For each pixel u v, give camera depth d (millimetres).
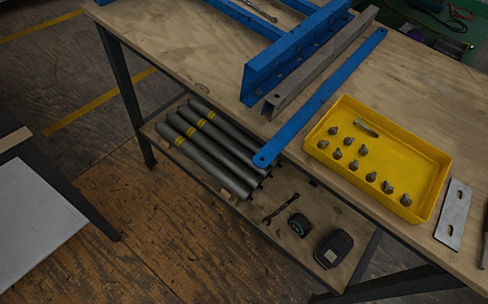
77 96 1472
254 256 1142
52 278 1010
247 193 895
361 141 541
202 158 943
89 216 840
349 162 510
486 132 602
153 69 1651
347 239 842
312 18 587
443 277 477
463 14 1393
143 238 1125
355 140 540
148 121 1073
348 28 670
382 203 468
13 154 521
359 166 508
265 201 953
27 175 969
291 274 1122
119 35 636
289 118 553
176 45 630
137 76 1604
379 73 668
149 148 1196
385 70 677
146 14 679
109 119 1418
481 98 663
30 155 551
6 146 491
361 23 690
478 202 501
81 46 1681
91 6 668
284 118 551
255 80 600
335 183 485
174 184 1270
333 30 726
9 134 483
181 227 1168
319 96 587
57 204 928
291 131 528
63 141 1317
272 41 659
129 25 648
